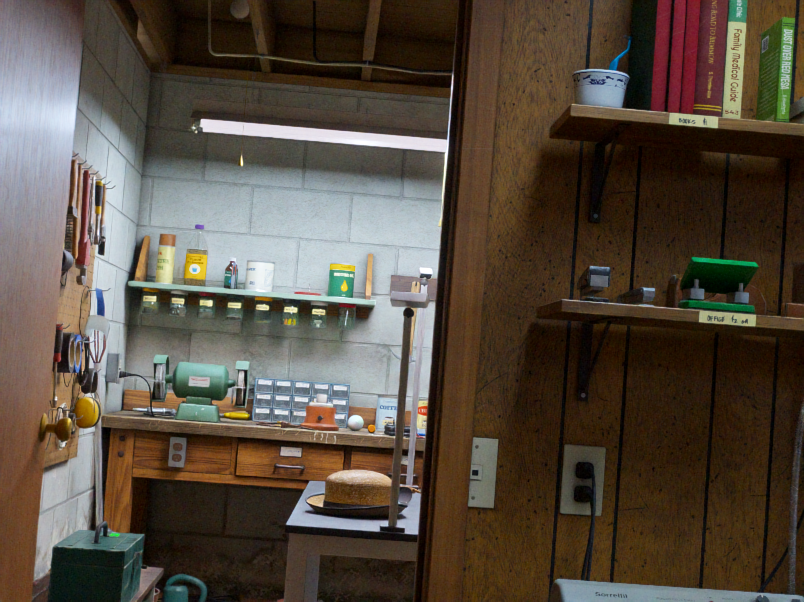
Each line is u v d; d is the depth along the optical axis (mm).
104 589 3642
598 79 2161
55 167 3057
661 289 2323
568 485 2292
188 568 5555
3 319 2657
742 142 2208
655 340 2318
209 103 4883
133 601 3845
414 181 5689
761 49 2271
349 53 5772
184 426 4968
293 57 5759
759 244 2336
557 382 2305
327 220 5661
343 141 4990
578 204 2325
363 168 5680
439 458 2277
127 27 4985
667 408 2313
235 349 5613
